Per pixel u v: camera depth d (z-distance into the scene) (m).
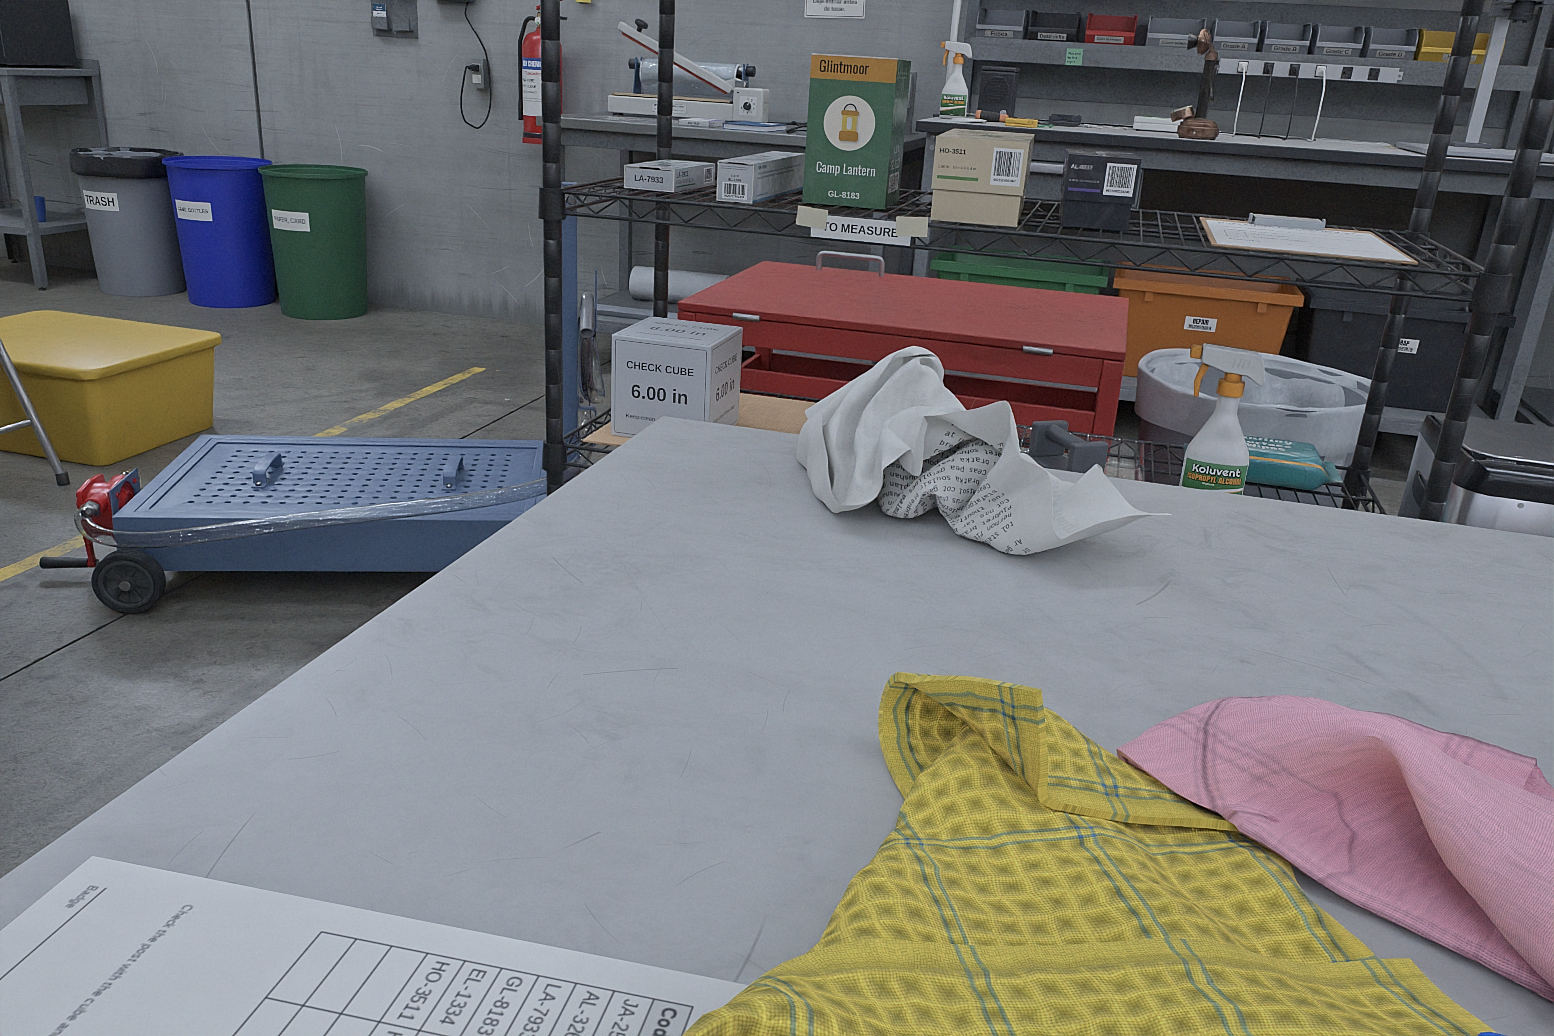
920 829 0.321
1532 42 3.638
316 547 2.336
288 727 0.365
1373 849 0.327
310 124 4.883
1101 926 0.285
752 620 0.454
